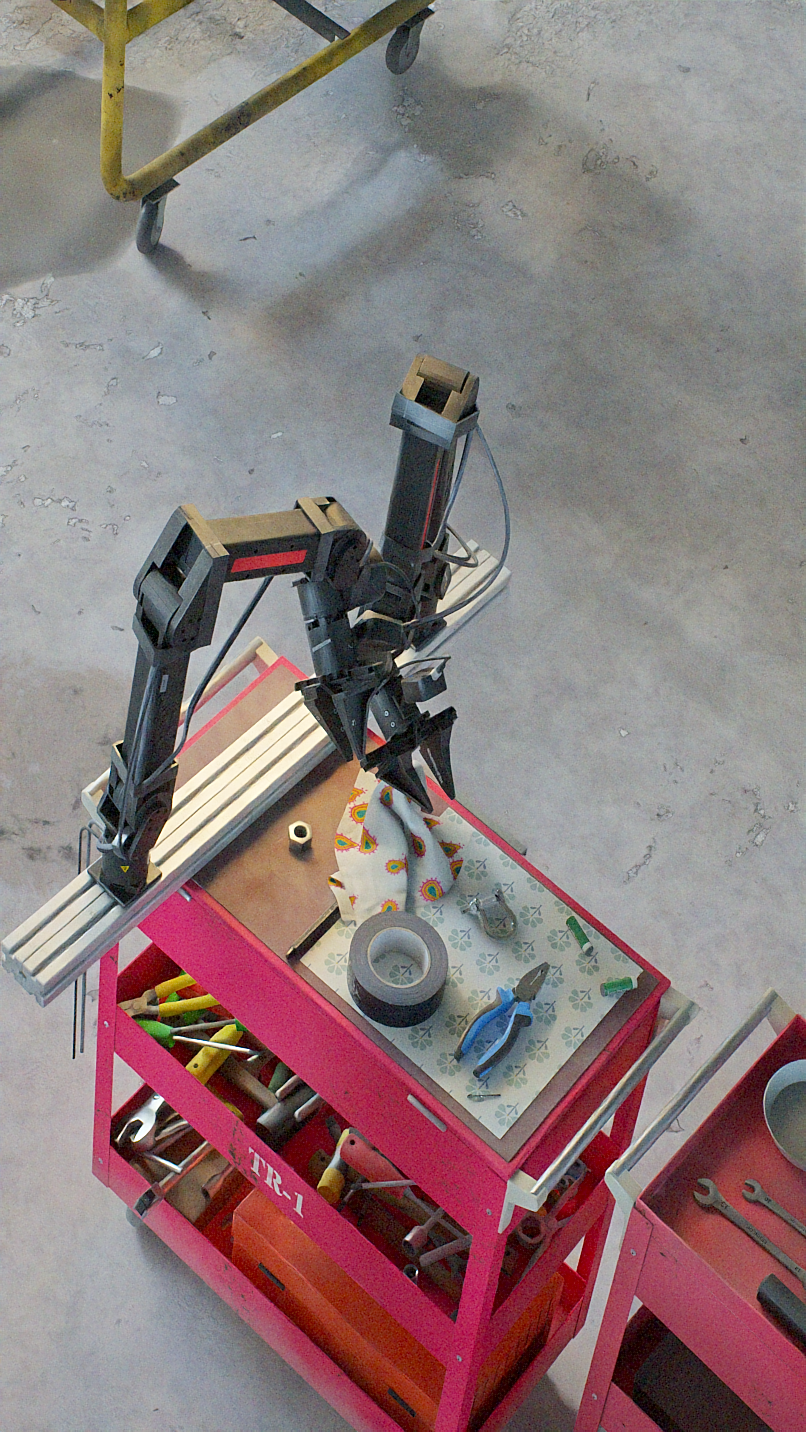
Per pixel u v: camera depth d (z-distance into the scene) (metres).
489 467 5.008
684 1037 4.211
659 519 4.982
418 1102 3.092
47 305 5.127
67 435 4.901
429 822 3.352
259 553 2.958
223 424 4.980
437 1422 3.407
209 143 5.259
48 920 3.129
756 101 5.909
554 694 4.652
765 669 4.766
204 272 5.258
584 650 4.732
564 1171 3.054
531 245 5.461
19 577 4.652
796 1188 3.117
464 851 3.329
